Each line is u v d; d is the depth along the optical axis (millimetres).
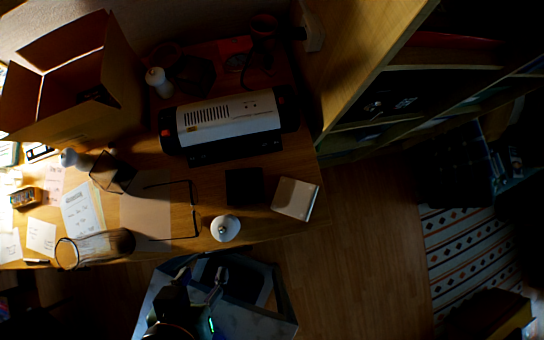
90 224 501
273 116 508
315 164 563
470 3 350
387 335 1227
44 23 355
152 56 556
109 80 352
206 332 148
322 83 482
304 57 556
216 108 505
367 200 1415
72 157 445
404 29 198
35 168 522
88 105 324
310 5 421
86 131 446
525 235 1404
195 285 586
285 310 642
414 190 1443
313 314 1254
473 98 647
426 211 1411
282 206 477
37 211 496
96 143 523
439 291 1293
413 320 1251
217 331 542
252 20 541
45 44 353
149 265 1269
